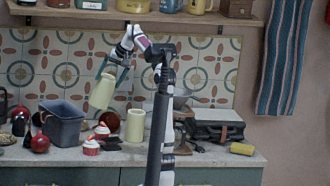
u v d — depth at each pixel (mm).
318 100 4194
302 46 3988
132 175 3541
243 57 4020
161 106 2977
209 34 3939
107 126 3825
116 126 3846
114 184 3533
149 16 3575
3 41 3697
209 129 3744
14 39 3706
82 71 3829
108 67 3855
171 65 3929
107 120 3856
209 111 3898
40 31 3724
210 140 3824
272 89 4024
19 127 3597
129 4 3565
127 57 3286
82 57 3809
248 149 3682
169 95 2982
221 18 3679
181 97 3544
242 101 4090
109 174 3513
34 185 3444
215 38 3943
